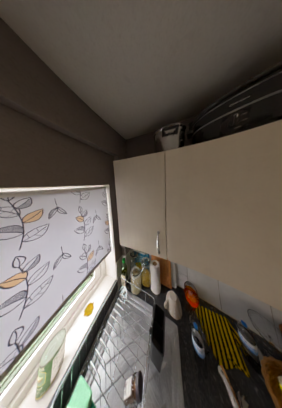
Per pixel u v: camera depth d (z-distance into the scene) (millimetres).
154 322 646
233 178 411
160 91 499
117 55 385
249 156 389
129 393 538
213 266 493
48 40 376
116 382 607
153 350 589
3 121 353
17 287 403
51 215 455
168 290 883
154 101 545
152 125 741
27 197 396
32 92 378
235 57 445
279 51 474
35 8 337
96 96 511
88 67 416
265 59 483
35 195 412
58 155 457
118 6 320
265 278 431
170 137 532
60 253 497
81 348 622
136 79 446
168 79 457
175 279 892
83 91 494
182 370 616
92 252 665
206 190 453
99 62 402
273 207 388
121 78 441
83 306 753
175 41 372
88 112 559
